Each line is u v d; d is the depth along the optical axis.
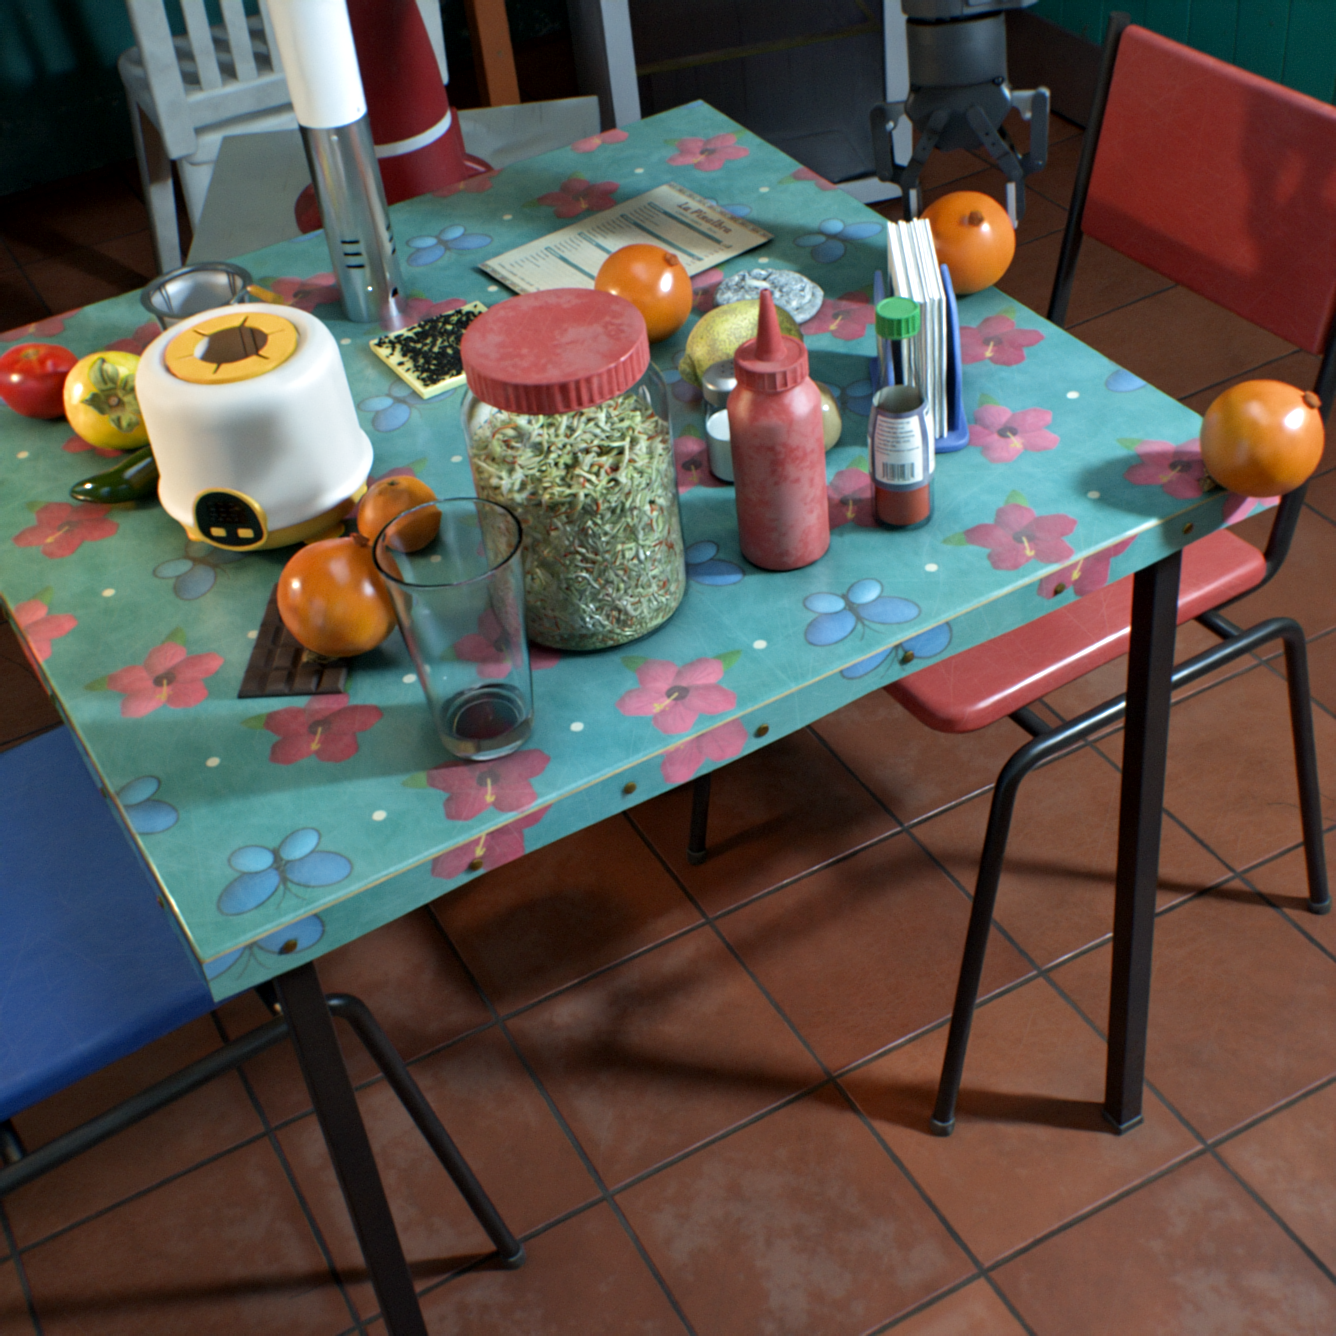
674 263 1.563
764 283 1.629
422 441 1.530
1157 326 2.964
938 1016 2.008
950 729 1.671
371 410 1.572
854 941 2.095
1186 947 2.046
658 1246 1.837
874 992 2.040
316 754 1.261
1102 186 1.877
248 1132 1.986
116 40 3.651
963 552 1.354
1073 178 3.344
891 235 1.452
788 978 2.065
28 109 3.643
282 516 1.398
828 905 2.138
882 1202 1.849
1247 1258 1.772
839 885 2.159
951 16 1.501
